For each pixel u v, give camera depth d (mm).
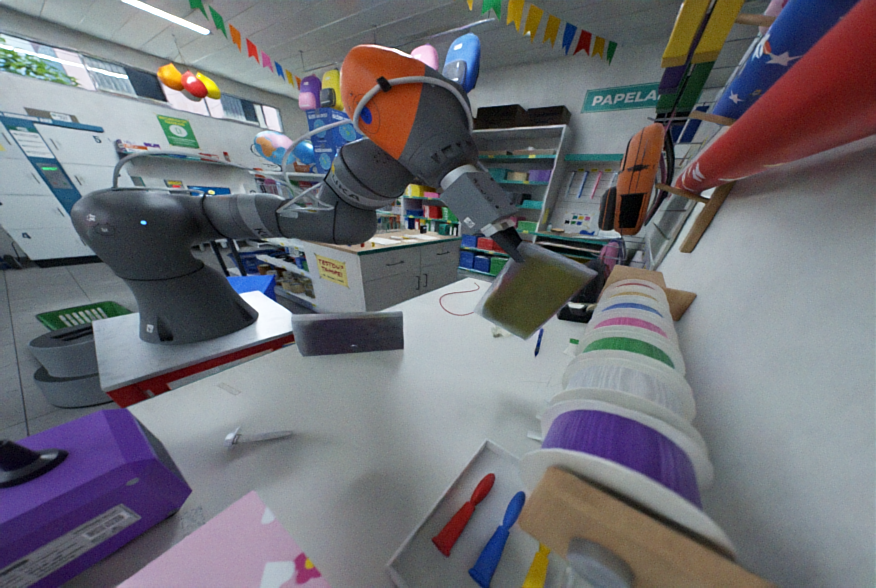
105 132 2919
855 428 106
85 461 202
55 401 1127
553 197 2762
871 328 118
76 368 1116
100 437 221
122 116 2966
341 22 2115
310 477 288
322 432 342
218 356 616
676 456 116
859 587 85
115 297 2188
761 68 277
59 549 182
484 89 2804
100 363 550
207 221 604
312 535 241
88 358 1124
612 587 92
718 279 311
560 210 2918
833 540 96
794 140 133
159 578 159
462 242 3371
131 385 519
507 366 507
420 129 309
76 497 183
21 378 1293
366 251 1380
